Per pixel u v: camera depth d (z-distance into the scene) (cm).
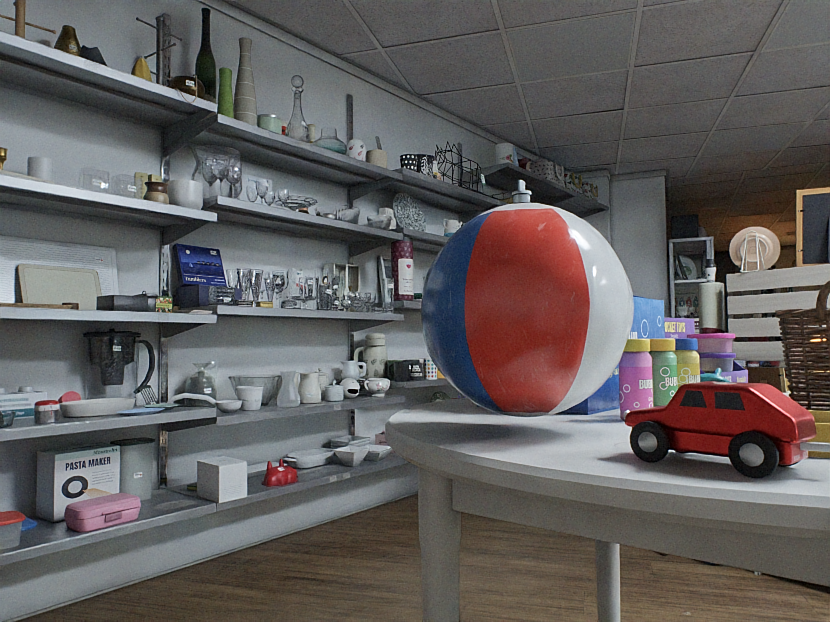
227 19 257.2
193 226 216.6
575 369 58.6
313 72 294.4
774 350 211.8
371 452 270.6
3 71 183.3
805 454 45.1
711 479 43.6
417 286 351.3
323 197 296.4
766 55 310.8
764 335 214.6
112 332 201.5
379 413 322.0
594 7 263.9
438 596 73.4
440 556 73.5
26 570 191.5
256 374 262.0
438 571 73.5
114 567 212.5
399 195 326.1
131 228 221.7
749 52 306.4
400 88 344.7
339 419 299.2
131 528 181.7
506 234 59.8
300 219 237.6
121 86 194.7
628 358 75.6
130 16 224.4
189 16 243.3
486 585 211.5
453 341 61.1
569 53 305.3
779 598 198.3
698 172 524.5
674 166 505.2
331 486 293.5
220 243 250.5
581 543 254.6
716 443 46.9
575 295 57.2
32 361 195.0
